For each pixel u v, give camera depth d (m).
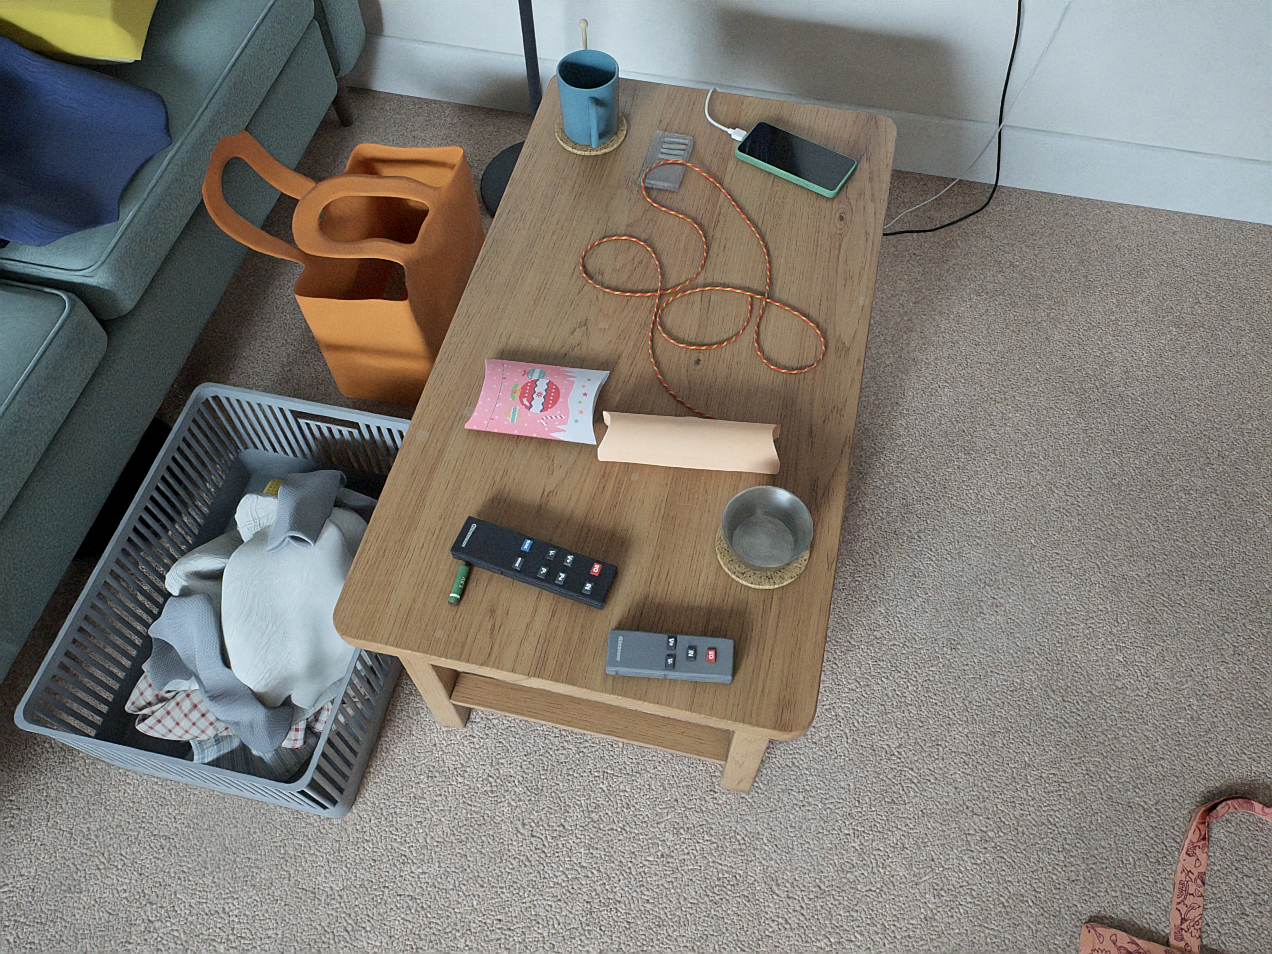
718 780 1.349
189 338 1.515
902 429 1.633
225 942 1.251
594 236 1.284
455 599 1.019
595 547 1.059
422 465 1.111
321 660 1.293
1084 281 1.791
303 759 1.358
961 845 1.306
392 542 1.063
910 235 1.850
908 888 1.279
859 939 1.250
